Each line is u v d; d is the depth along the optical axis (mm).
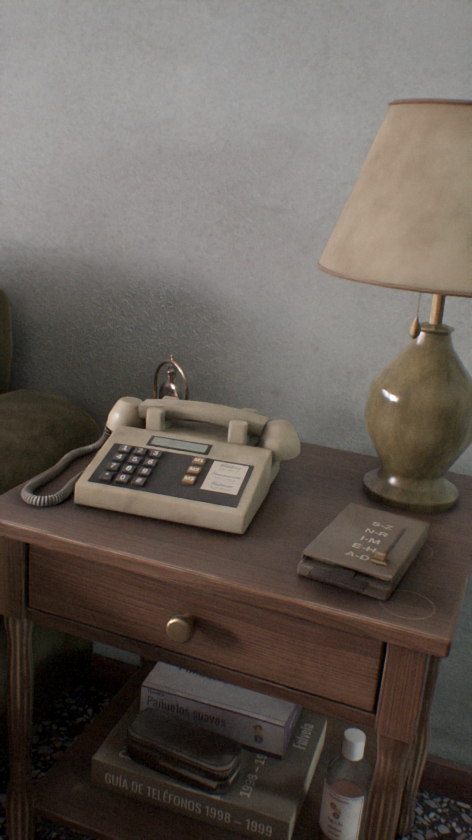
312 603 790
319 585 823
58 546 890
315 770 1176
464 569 881
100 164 1319
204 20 1199
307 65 1165
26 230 1401
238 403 1347
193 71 1225
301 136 1195
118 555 862
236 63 1200
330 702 840
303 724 1202
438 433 977
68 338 1430
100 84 1283
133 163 1299
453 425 978
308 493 1052
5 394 1342
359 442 1291
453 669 1339
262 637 850
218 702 1143
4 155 1377
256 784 1079
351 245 914
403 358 1007
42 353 1457
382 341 1234
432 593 825
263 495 997
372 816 857
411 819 1297
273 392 1320
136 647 918
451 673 1342
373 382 1031
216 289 1307
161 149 1276
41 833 1260
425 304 1197
